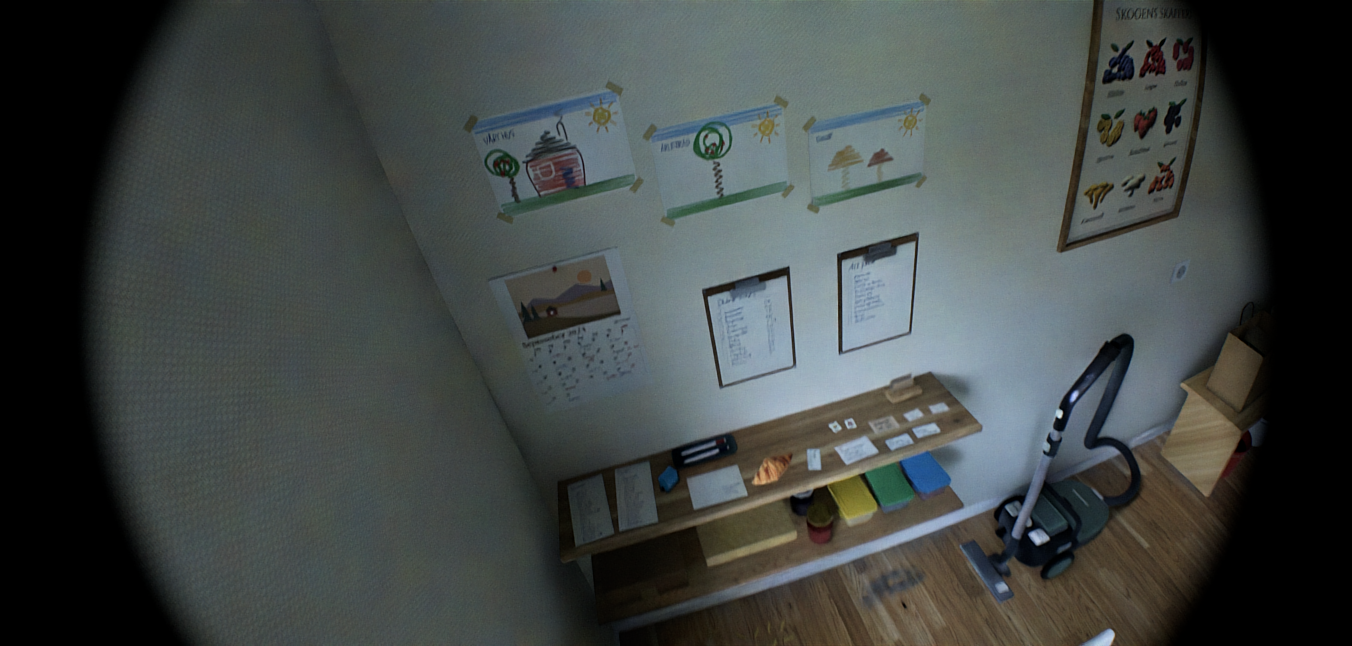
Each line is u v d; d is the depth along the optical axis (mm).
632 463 1532
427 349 1002
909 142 1206
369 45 886
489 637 892
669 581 1521
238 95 574
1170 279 1683
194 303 446
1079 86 1221
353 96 922
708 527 1568
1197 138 1391
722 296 1310
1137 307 1714
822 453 1439
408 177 1019
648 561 1539
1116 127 1302
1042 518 1828
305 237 672
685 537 1697
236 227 533
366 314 795
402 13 873
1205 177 1480
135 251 381
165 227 424
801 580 2063
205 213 485
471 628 835
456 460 994
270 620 426
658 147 1094
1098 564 1828
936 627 1798
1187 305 1791
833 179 1215
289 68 710
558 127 1032
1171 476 2035
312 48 793
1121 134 1317
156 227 412
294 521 508
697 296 1303
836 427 1506
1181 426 2001
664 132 1081
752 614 1984
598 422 1444
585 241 1168
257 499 464
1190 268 1686
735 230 1232
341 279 744
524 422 1391
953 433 1407
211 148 511
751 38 1022
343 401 669
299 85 732
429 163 1015
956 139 1230
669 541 1584
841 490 1658
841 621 1894
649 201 1152
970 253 1418
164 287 411
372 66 905
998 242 1419
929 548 2063
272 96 652
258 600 421
